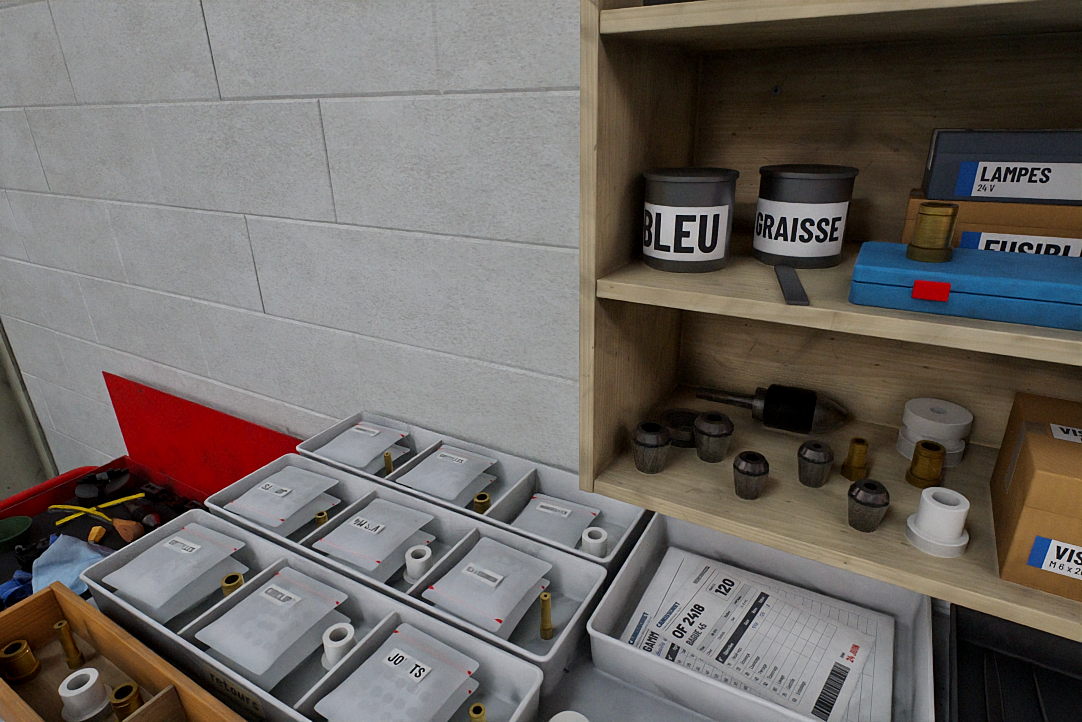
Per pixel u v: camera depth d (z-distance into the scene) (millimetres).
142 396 1548
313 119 1003
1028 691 653
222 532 858
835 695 633
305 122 1014
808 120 644
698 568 808
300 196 1081
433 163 914
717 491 598
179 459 1566
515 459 991
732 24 421
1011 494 501
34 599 713
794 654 682
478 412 1045
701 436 633
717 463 643
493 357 986
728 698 606
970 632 711
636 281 532
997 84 559
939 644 713
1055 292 399
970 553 510
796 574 793
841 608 742
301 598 702
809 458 589
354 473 973
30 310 1830
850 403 723
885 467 630
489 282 938
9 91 1456
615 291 534
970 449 659
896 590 736
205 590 781
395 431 1095
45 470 2216
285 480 931
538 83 789
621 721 632
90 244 1513
